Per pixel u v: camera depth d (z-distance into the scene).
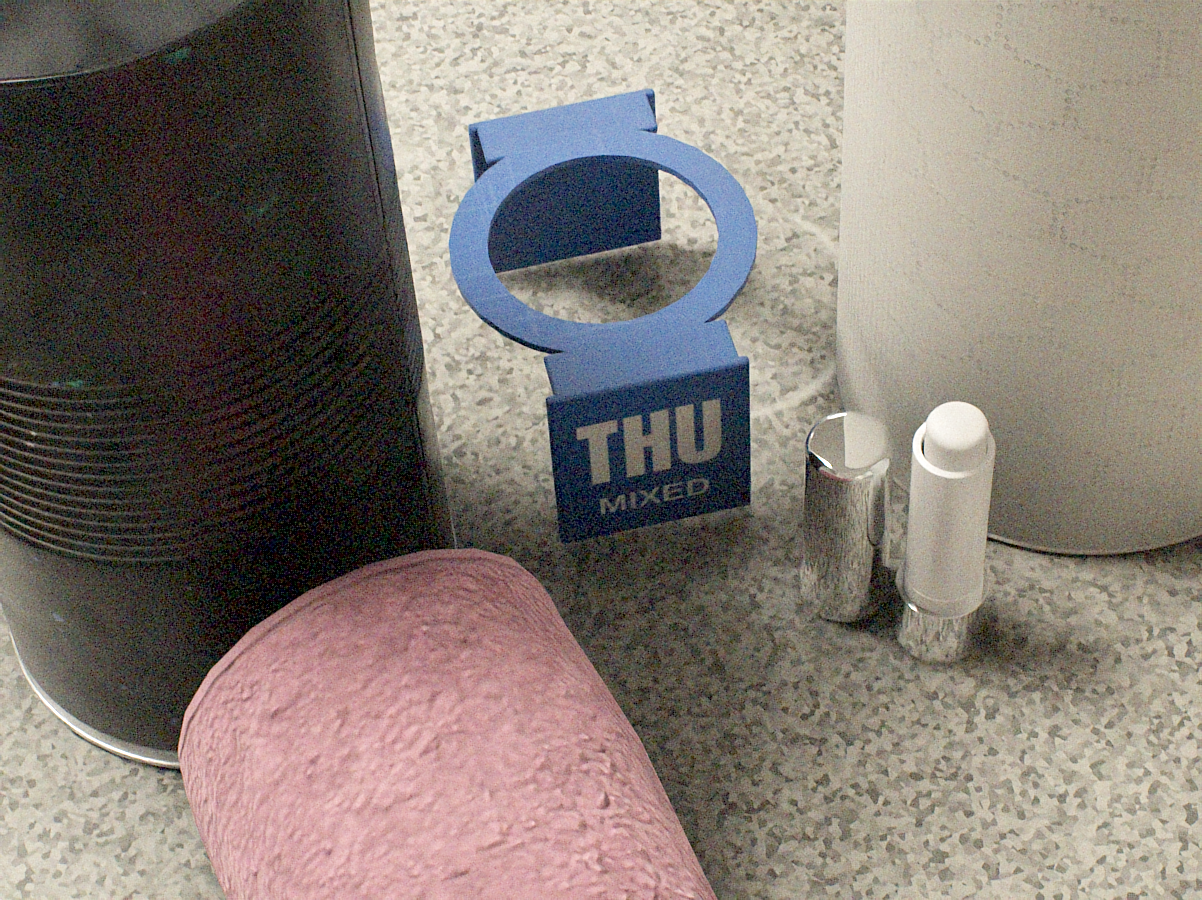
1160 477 0.570
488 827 0.467
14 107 0.417
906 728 0.565
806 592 0.582
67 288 0.450
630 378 0.562
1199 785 0.553
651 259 0.654
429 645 0.492
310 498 0.511
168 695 0.545
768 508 0.604
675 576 0.593
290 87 0.441
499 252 0.645
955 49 0.493
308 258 0.469
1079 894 0.538
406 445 0.533
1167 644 0.575
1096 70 0.478
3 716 0.579
